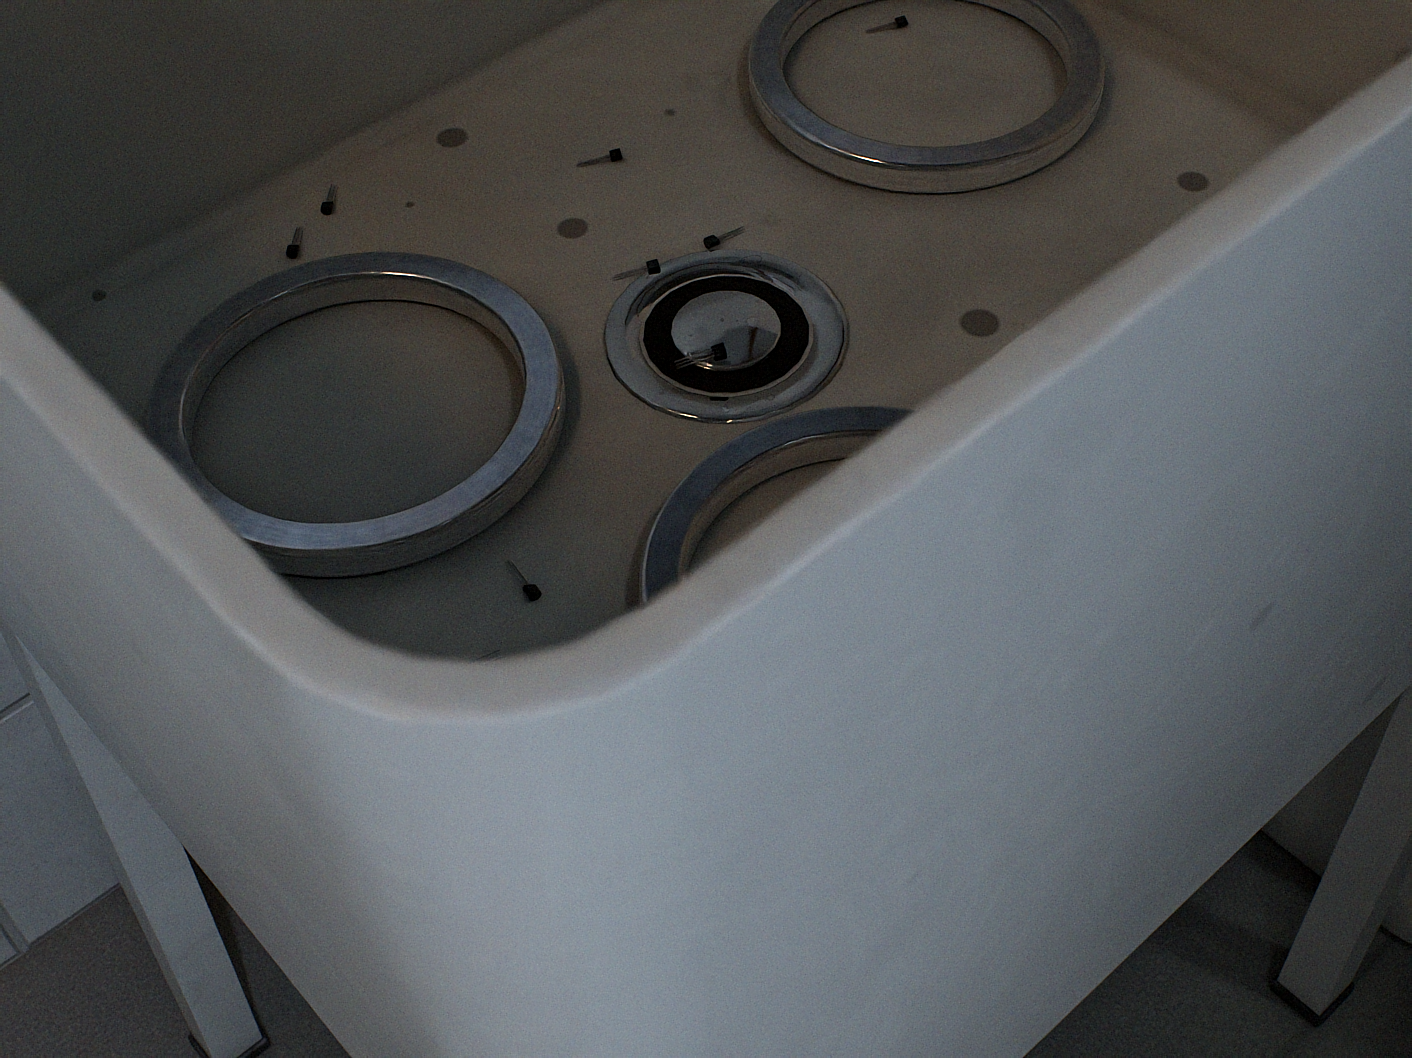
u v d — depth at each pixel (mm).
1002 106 748
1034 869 373
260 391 657
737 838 240
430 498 621
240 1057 1062
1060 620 279
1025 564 252
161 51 664
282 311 674
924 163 703
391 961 272
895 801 278
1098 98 730
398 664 193
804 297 676
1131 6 774
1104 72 739
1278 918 1106
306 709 199
